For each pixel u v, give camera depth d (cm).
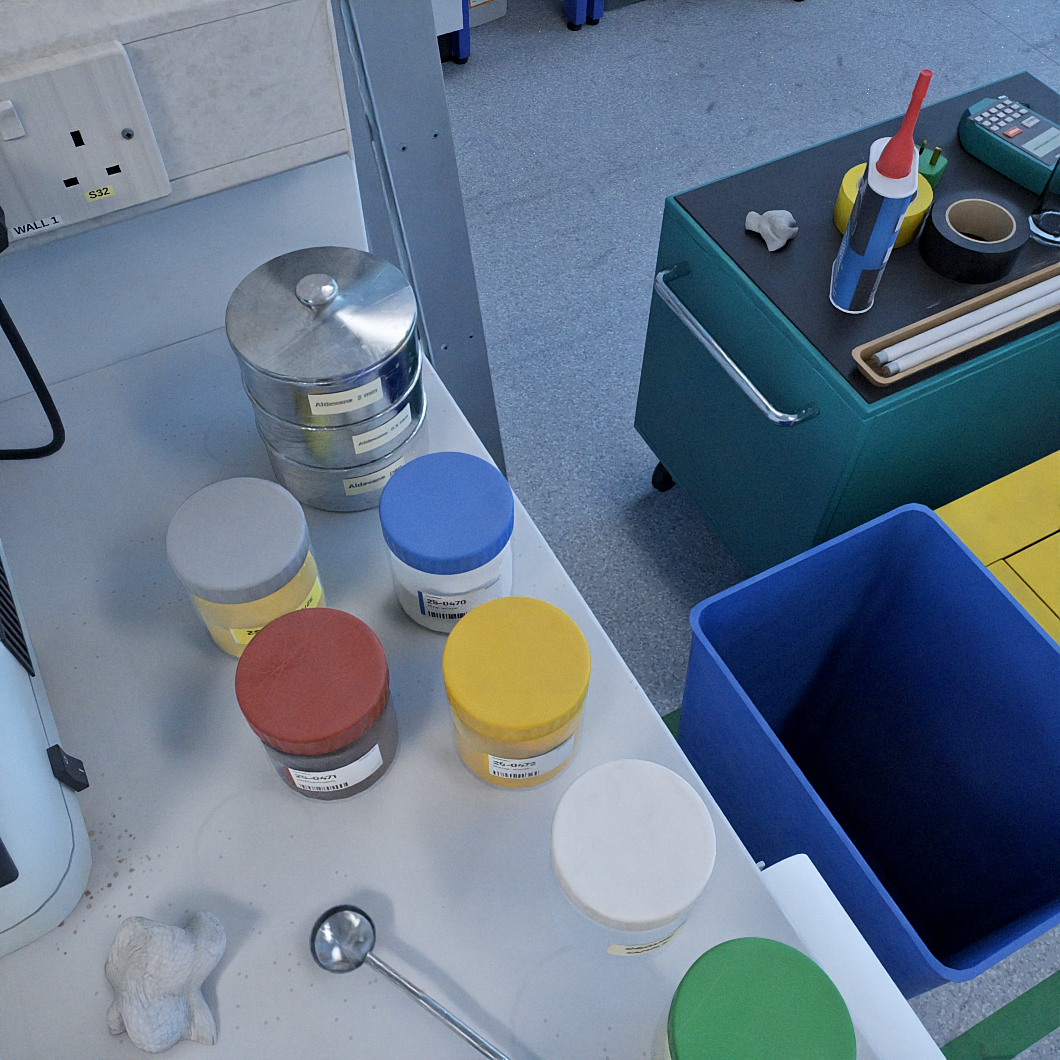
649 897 43.5
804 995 41.4
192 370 71.6
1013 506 114.6
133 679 58.2
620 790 46.1
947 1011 132.1
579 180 226.3
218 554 53.0
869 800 138.8
